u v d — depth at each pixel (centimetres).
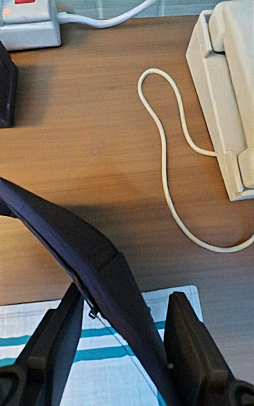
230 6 15.5
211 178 18.7
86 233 11.6
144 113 20.5
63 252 6.9
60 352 5.3
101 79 21.6
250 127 14.9
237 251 16.9
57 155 18.9
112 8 24.6
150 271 16.3
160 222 17.4
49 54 22.3
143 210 17.7
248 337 15.2
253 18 15.2
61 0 23.3
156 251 16.7
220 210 17.9
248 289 16.1
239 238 17.2
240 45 14.9
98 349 14.6
